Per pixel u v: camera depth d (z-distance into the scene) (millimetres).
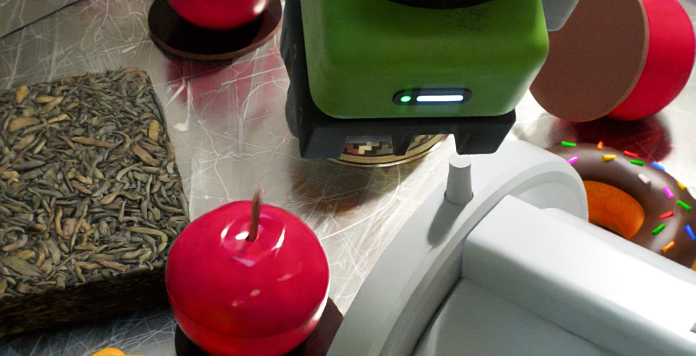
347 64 329
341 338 437
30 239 643
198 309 578
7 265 630
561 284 427
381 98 343
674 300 420
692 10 798
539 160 479
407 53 330
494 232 442
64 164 679
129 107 708
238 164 711
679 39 693
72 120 701
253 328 576
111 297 632
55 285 621
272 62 770
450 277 448
